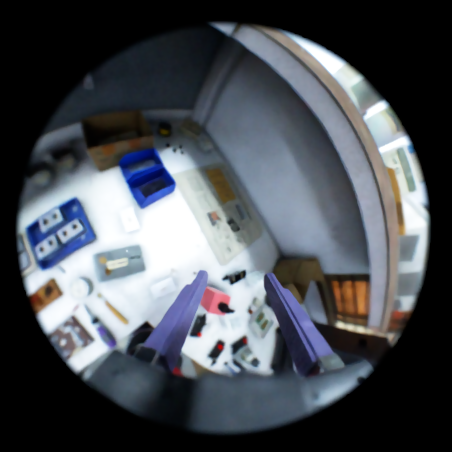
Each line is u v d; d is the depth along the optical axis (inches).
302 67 3.80
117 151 12.87
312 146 14.41
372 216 5.70
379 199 4.92
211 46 9.61
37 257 6.54
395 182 3.92
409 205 5.53
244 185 28.91
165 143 20.72
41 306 5.66
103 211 13.40
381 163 3.90
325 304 28.43
